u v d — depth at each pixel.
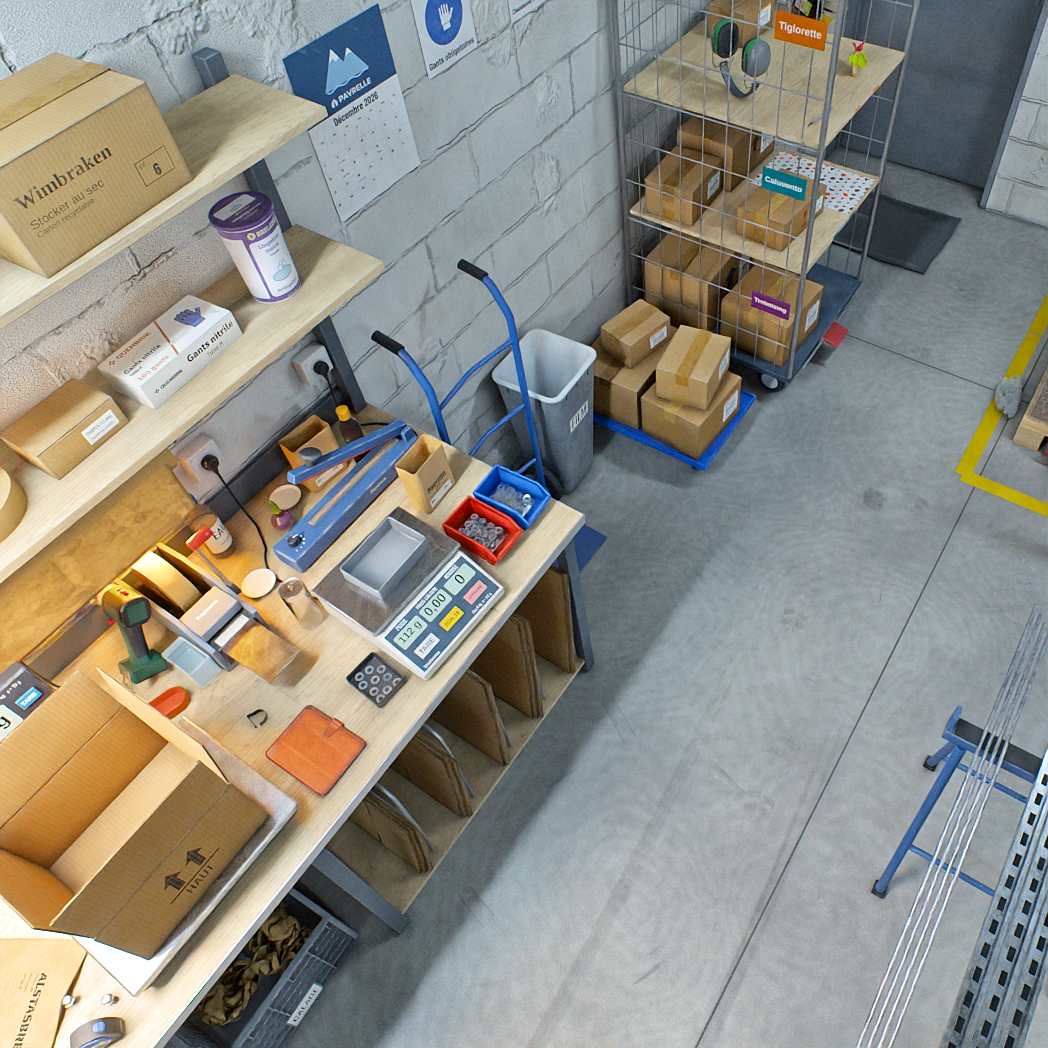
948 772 2.108
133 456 1.599
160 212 1.459
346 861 2.509
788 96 2.909
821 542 3.235
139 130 1.396
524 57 2.547
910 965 1.737
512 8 2.417
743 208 3.167
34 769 1.567
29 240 1.311
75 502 1.537
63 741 1.598
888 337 3.893
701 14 3.312
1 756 1.503
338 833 2.558
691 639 3.007
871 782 2.688
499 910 2.499
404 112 2.235
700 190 3.239
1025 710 2.813
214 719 1.935
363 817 2.458
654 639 3.012
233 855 1.685
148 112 1.398
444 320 2.732
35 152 1.272
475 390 3.043
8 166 1.248
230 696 1.968
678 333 3.250
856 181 3.444
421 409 2.819
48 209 1.319
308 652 2.029
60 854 1.698
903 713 2.820
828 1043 2.277
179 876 1.566
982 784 1.950
